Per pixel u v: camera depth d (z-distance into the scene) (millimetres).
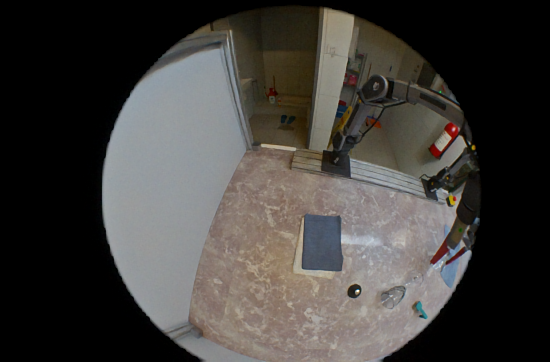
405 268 391
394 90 179
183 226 336
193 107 272
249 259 436
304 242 448
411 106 1194
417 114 1100
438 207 527
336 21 357
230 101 430
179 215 316
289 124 2039
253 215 520
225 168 540
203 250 440
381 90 199
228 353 209
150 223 208
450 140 571
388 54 1052
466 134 69
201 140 355
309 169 599
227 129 479
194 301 328
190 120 281
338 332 292
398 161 1661
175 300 248
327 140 1459
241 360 192
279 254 449
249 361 199
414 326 223
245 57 1282
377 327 277
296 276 411
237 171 627
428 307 255
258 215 521
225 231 484
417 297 307
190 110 266
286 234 485
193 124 298
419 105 1012
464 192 99
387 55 1080
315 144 1557
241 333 287
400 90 165
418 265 386
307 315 338
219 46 219
